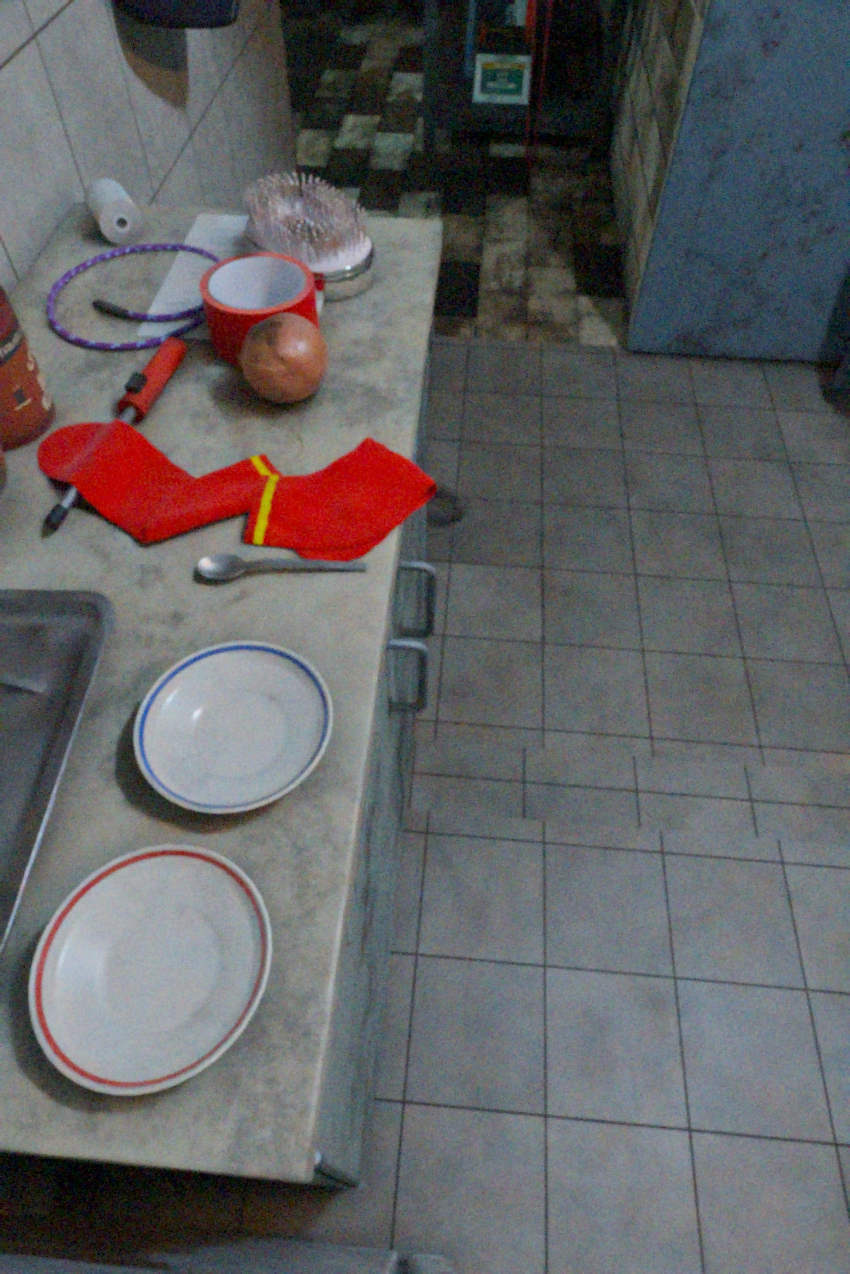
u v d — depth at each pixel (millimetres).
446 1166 1075
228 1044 378
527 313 2294
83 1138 374
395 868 1120
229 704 510
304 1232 1031
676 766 1435
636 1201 1054
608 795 1400
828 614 1647
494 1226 1037
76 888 421
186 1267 480
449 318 2275
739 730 1481
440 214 2636
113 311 770
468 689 1529
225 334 706
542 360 2160
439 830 1359
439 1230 1034
